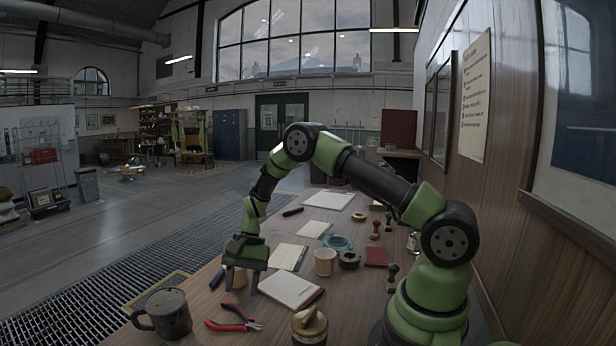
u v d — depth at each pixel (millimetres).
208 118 8365
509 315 220
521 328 187
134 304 1372
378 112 6452
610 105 102
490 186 353
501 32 288
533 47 194
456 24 538
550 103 184
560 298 142
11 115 2802
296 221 990
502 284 259
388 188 306
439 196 280
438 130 820
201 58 7957
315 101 6967
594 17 99
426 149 1083
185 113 8330
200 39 7777
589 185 128
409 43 5728
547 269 172
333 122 6935
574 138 149
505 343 88
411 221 284
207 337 390
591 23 104
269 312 479
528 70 227
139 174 5615
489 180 359
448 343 240
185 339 375
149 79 9121
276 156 398
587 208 128
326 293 551
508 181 289
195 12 7630
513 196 270
